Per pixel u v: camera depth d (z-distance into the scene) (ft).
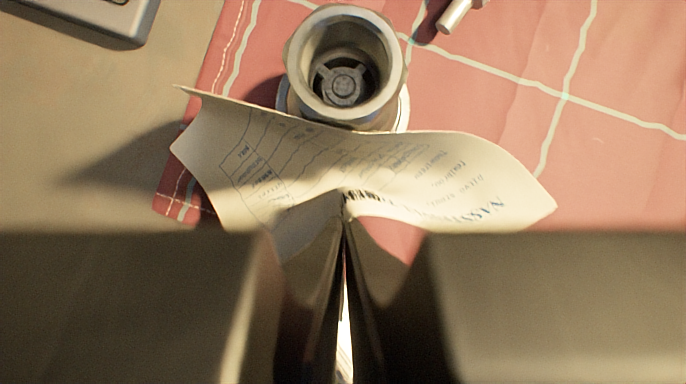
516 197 0.507
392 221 0.702
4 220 0.700
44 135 0.706
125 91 0.710
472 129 0.709
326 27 0.436
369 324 0.208
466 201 0.531
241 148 0.674
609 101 0.713
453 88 0.712
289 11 0.714
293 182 0.650
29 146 0.705
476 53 0.714
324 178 0.619
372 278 0.264
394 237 0.701
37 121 0.707
